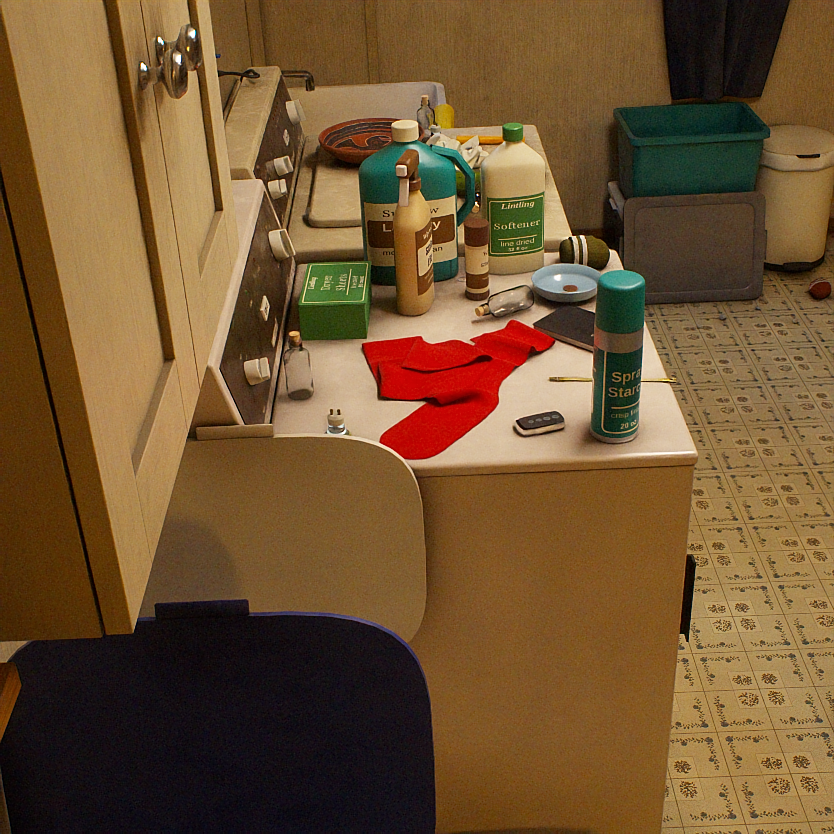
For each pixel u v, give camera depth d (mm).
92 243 738
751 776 2308
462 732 1865
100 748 1328
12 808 1348
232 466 1590
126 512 759
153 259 891
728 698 2487
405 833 1358
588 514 1658
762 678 2532
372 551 1653
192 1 1099
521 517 1659
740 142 3896
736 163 3935
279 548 1649
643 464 1615
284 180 2296
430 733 1324
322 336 1934
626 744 1883
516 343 1857
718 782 2299
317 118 3469
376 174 2002
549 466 1614
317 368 1856
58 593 746
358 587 1679
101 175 766
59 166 649
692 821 2223
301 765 1335
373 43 4138
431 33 4130
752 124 4020
